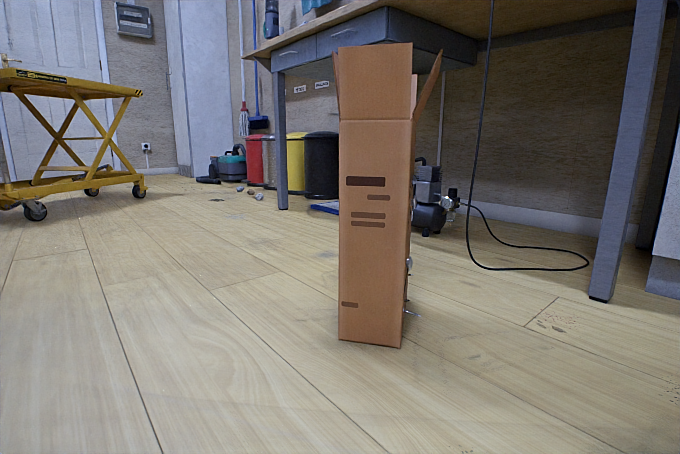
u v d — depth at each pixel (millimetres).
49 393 439
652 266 730
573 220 1235
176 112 3295
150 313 659
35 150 2895
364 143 483
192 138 3141
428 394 447
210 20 3038
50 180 1866
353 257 528
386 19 1010
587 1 931
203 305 695
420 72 1507
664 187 997
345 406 427
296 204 1832
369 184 495
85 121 3089
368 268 526
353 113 476
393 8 1017
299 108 2461
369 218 507
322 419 406
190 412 415
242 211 1645
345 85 463
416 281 817
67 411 410
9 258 966
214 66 3142
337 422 402
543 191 1307
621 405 418
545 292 752
